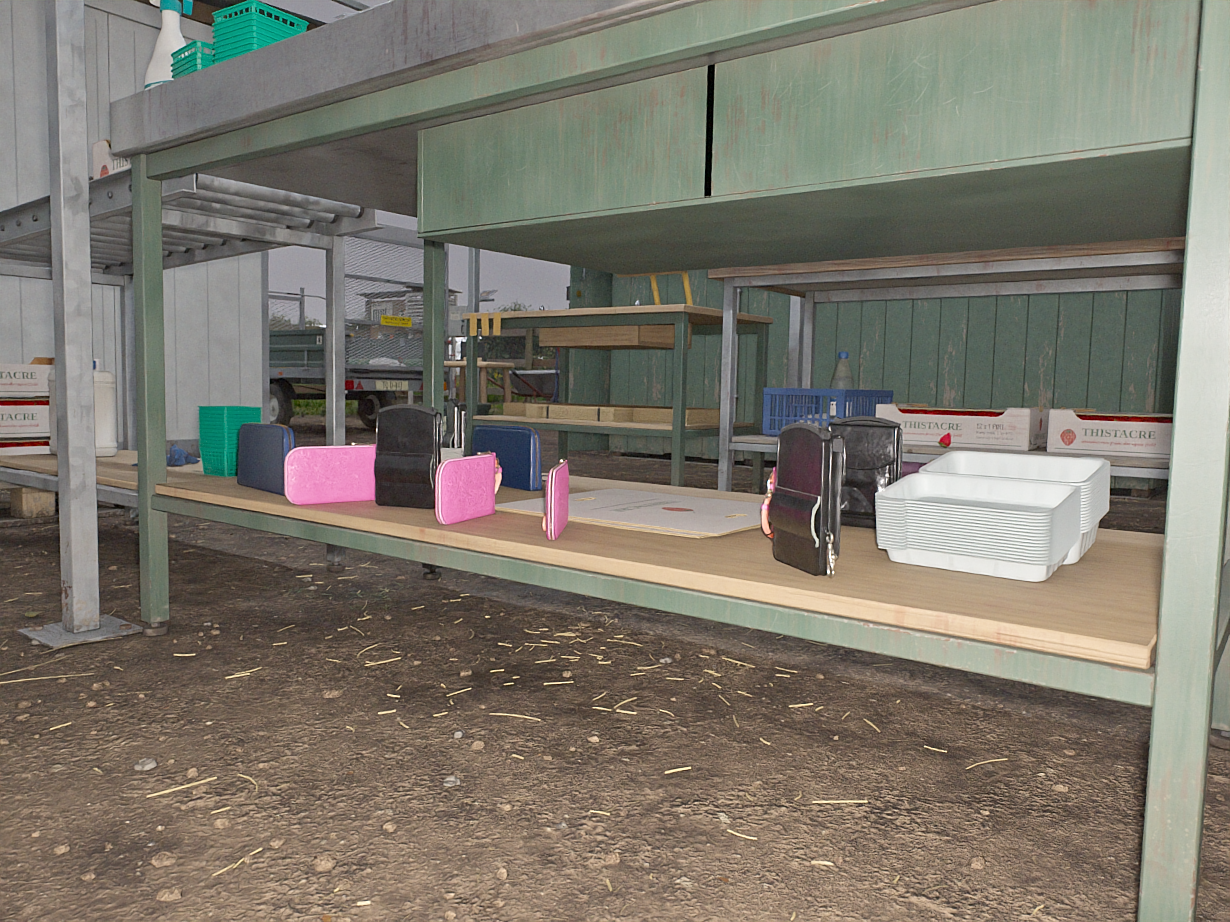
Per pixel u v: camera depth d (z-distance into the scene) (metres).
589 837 0.930
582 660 1.526
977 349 4.480
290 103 1.249
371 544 1.230
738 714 1.289
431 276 2.065
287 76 1.246
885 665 1.533
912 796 1.041
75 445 1.574
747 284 3.063
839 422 1.262
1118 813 1.010
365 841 0.912
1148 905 0.687
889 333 4.740
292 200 1.904
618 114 1.138
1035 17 0.847
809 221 1.170
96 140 4.573
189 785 1.026
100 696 1.308
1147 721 1.295
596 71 0.972
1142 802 1.037
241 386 5.279
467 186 1.303
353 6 4.153
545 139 1.211
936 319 4.593
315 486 1.366
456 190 1.316
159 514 1.604
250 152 1.358
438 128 1.332
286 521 1.347
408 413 1.341
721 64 1.047
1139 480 4.092
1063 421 2.637
